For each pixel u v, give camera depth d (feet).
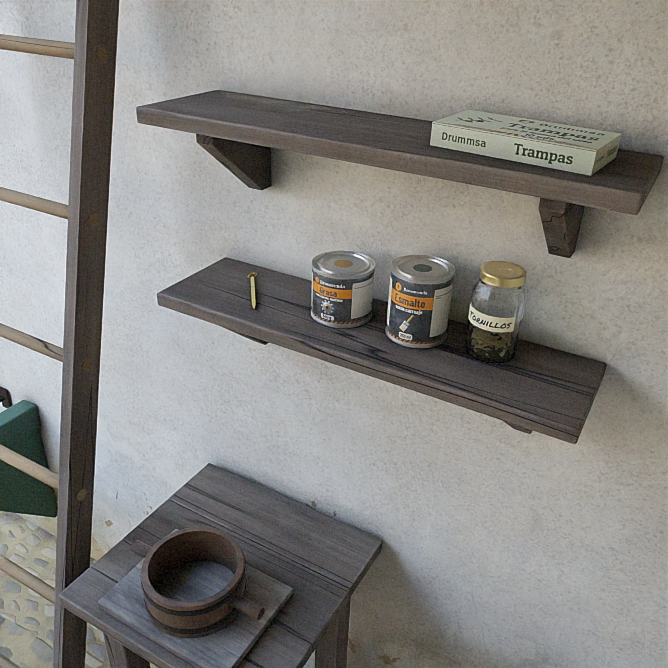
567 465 3.730
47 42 3.794
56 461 6.757
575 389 3.121
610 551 3.825
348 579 4.393
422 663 5.126
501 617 4.493
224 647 3.865
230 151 3.502
